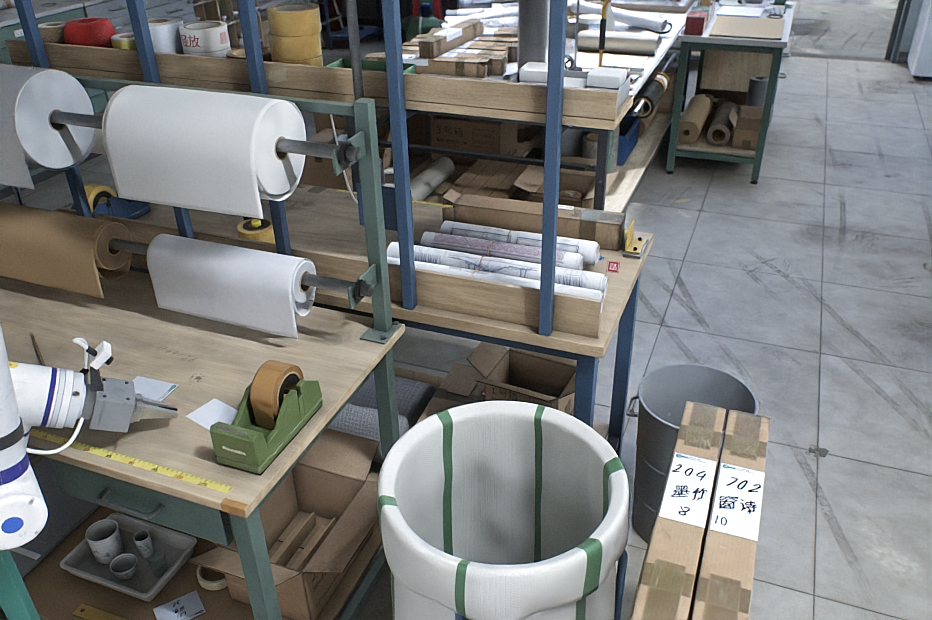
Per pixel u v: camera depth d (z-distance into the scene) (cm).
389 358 175.7
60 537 201.2
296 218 223.8
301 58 166.3
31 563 194.1
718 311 330.4
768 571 214.8
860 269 359.2
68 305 184.3
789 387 284.9
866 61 672.4
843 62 671.0
